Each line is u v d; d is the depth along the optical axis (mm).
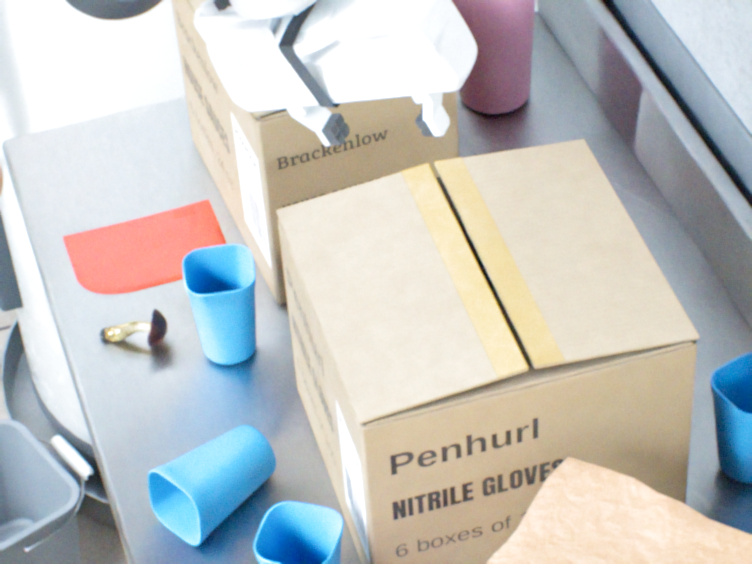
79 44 2346
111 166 2097
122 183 2076
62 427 2911
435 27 1363
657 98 1970
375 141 1845
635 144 2053
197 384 1862
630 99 2033
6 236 2707
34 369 2911
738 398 1739
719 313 1893
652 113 1982
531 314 1581
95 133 2138
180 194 2058
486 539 1657
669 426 1629
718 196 1869
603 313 1585
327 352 1598
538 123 2111
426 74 1385
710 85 1917
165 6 2305
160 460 1796
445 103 1847
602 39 2068
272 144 1802
